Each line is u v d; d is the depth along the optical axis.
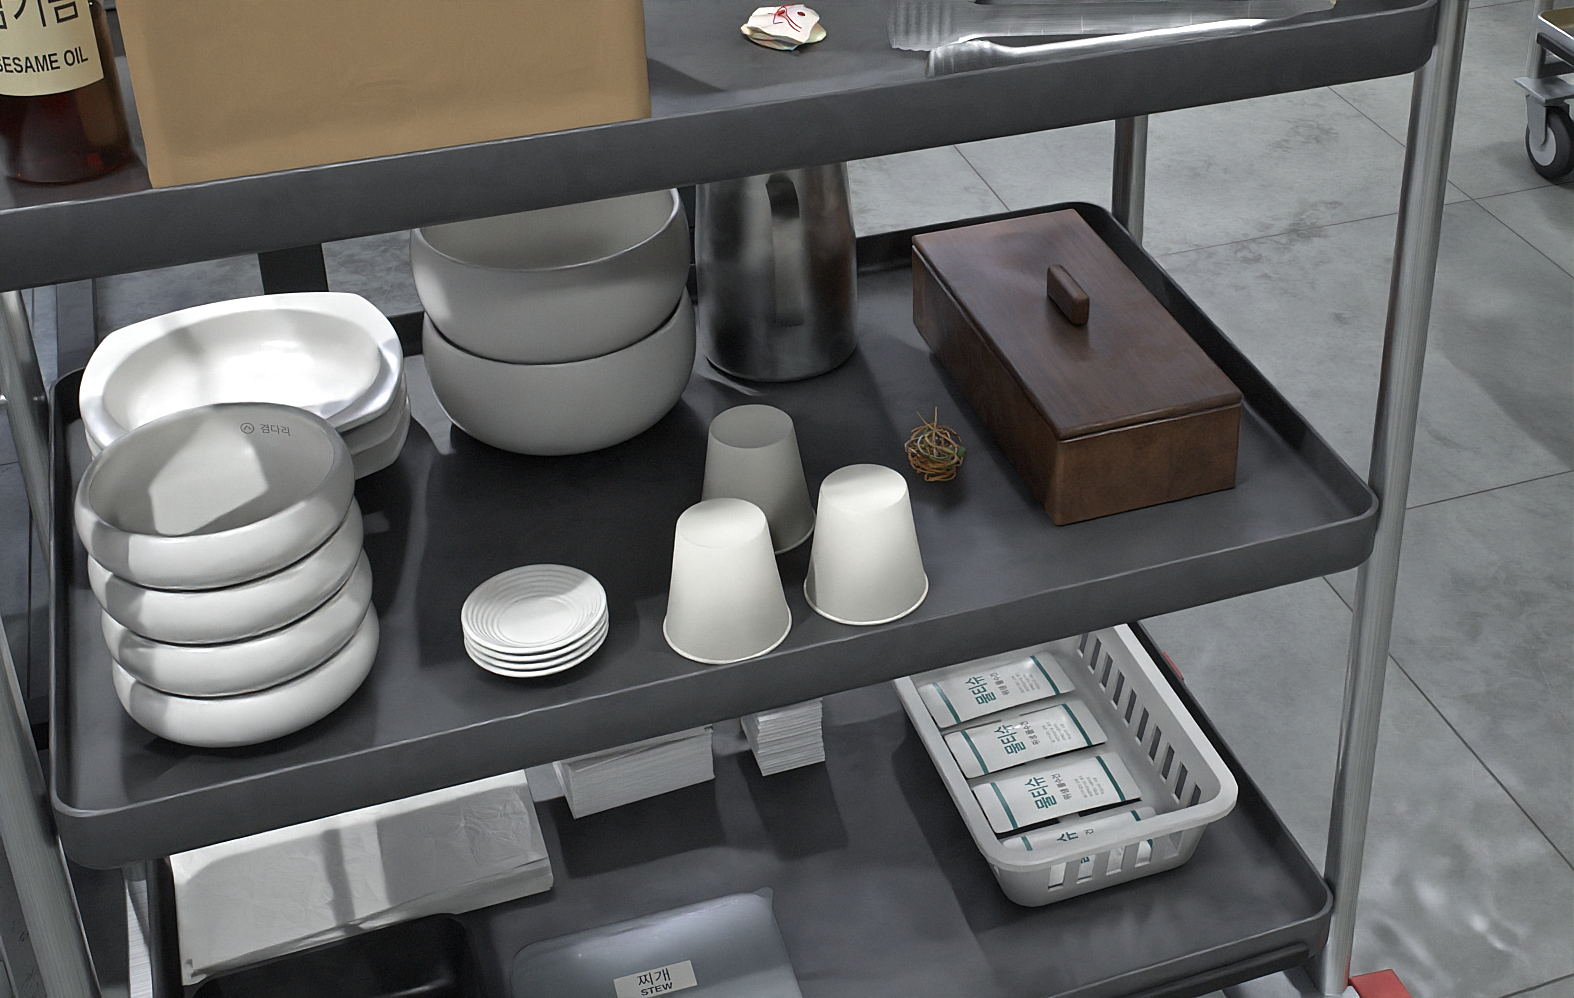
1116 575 1.228
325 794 1.092
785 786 1.582
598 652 1.204
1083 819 1.553
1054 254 1.476
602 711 1.134
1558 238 2.793
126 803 1.094
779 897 1.485
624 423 1.350
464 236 1.414
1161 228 2.803
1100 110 1.076
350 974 1.348
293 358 1.395
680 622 1.198
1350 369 2.497
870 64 1.117
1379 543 1.324
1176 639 2.054
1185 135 3.057
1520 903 1.760
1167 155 2.998
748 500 1.270
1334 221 2.827
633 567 1.274
